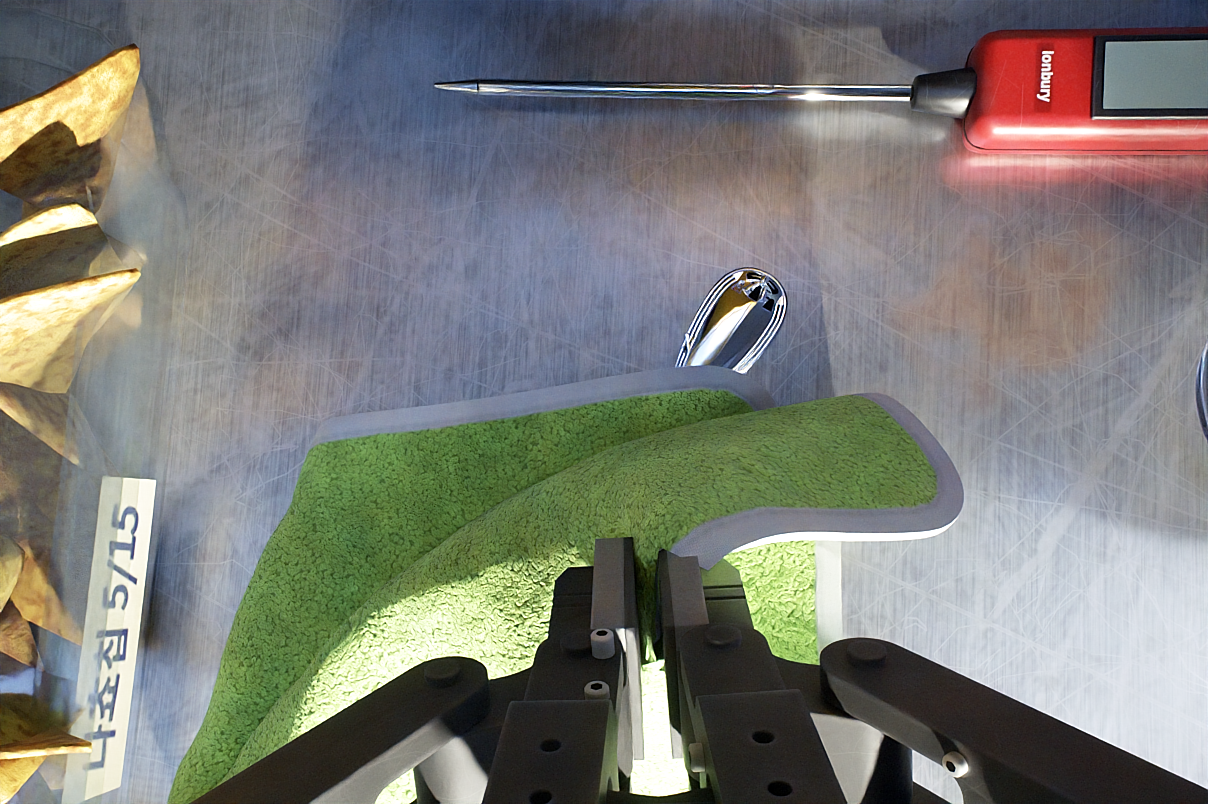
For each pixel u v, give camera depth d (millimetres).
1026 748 122
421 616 226
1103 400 252
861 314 260
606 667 144
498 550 217
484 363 268
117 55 218
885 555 253
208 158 281
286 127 279
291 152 279
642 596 181
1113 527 249
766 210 265
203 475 272
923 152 262
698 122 269
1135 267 255
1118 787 114
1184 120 241
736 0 271
